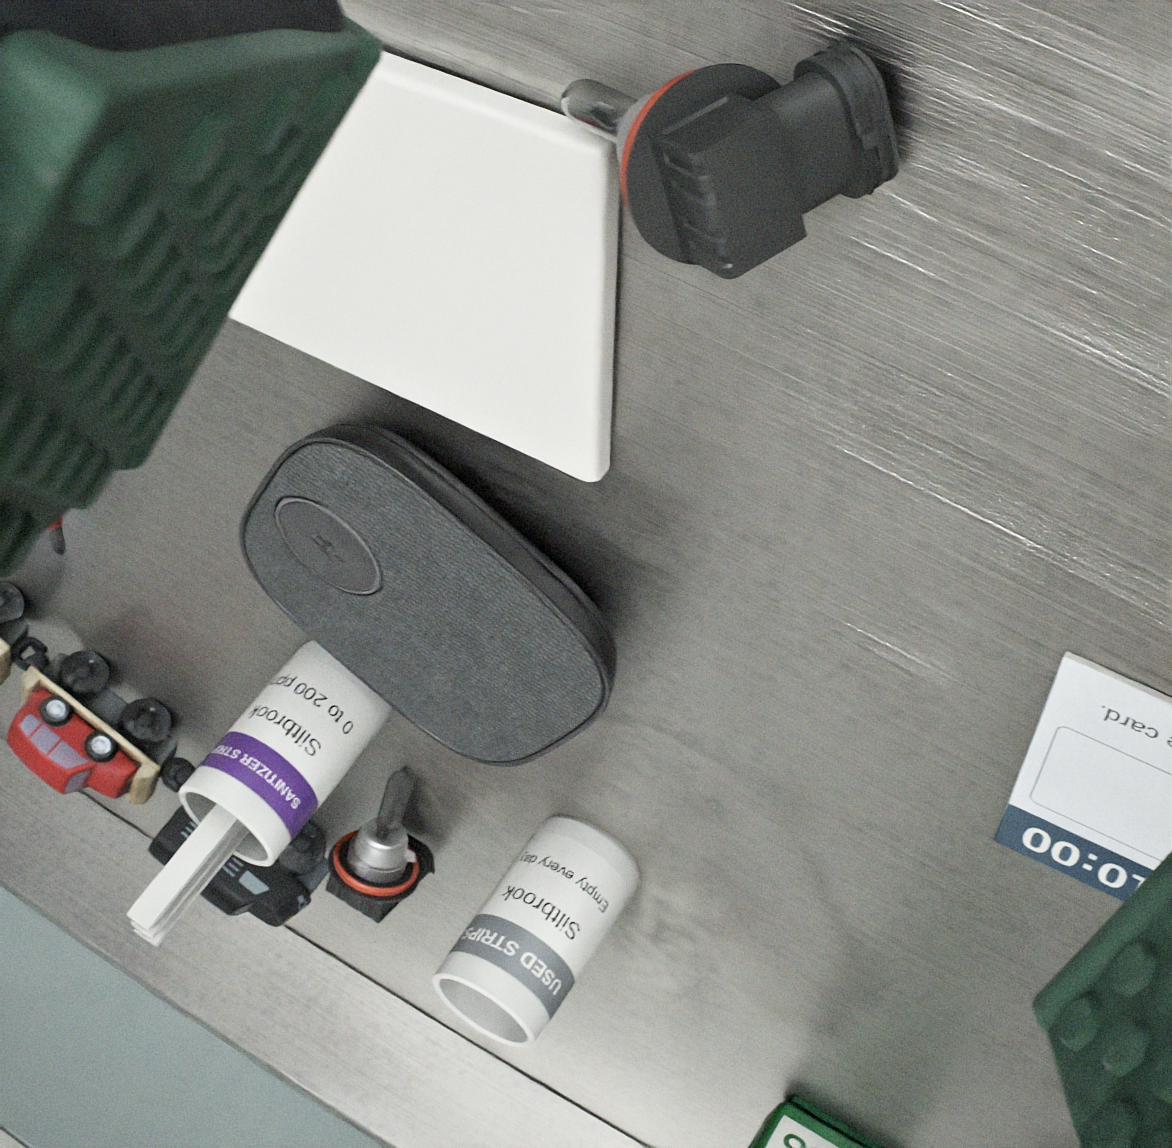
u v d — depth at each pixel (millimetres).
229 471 444
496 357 329
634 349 317
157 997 734
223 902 589
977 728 343
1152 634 293
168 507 482
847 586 333
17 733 583
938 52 231
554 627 369
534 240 297
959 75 232
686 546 354
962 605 317
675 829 451
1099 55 217
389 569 392
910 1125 513
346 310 345
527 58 276
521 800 492
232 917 726
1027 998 413
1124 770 322
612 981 558
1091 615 299
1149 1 206
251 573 482
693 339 305
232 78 50
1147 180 227
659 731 417
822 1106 540
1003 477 287
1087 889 363
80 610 586
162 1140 694
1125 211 233
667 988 537
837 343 286
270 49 55
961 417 282
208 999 702
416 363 345
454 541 366
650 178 236
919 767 365
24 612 623
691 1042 561
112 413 62
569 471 343
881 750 368
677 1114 626
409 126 293
